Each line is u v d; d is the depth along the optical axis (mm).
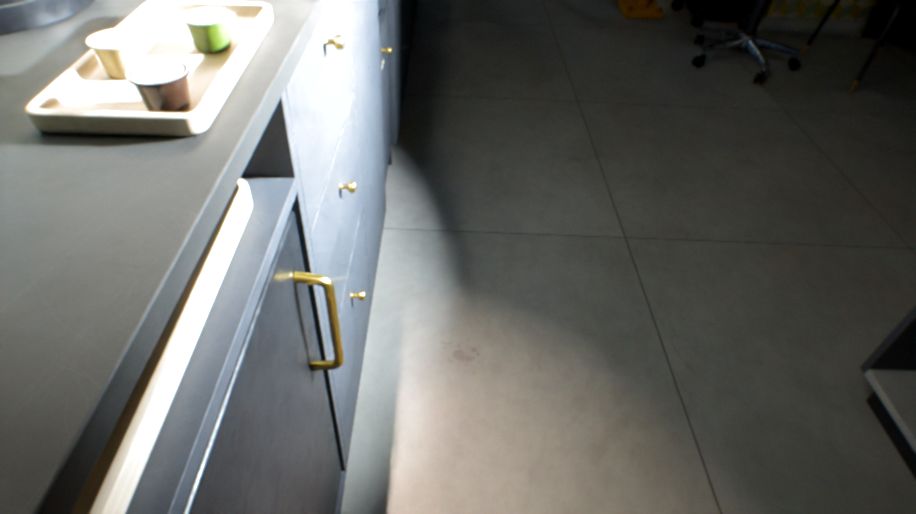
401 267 1582
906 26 3067
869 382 1349
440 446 1180
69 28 488
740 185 1963
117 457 324
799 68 2756
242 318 443
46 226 293
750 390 1318
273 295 532
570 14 3198
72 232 290
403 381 1298
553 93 2439
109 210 304
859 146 2203
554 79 2545
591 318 1468
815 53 2912
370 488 1107
